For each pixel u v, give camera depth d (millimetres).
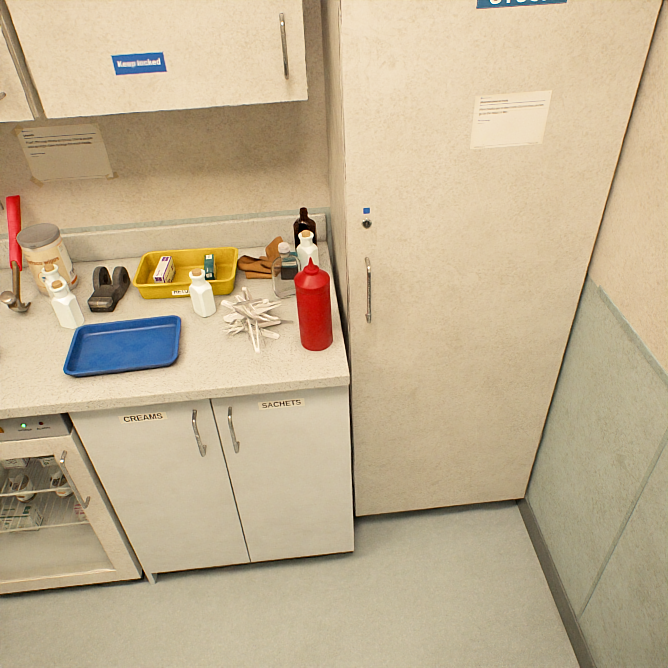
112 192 1662
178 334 1447
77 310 1508
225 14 1167
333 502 1706
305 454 1557
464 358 1562
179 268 1710
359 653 1745
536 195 1274
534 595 1855
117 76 1220
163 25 1169
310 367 1376
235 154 1627
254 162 1647
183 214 1726
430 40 1054
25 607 1890
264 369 1376
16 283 1551
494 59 1086
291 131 1602
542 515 1890
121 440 1455
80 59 1193
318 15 1429
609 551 1462
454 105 1133
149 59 1205
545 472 1832
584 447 1550
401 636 1777
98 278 1590
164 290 1581
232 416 1439
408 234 1304
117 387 1350
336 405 1451
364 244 1310
